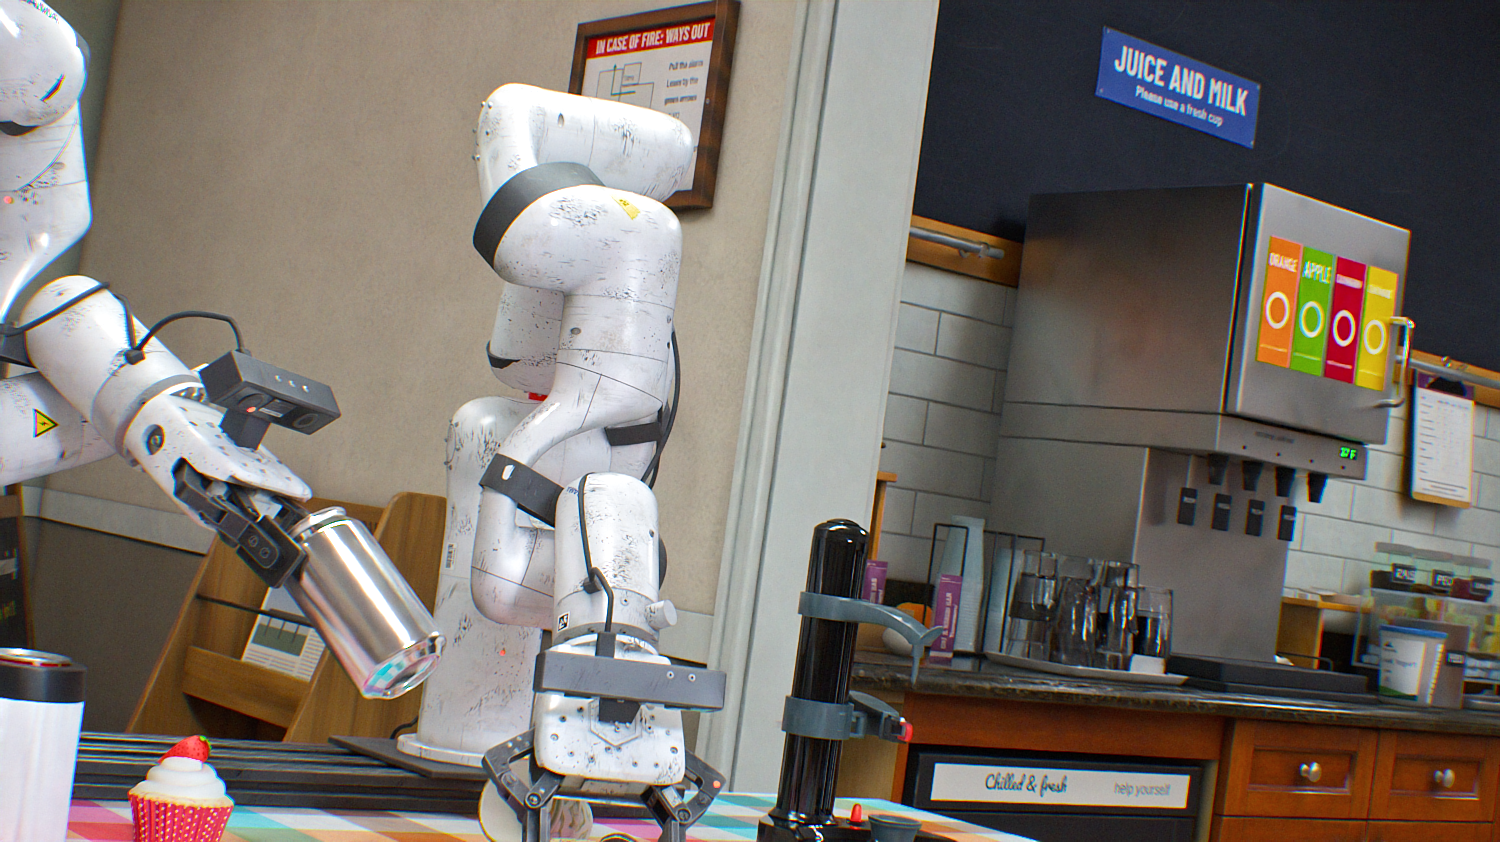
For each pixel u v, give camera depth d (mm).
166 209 4166
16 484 3913
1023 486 3732
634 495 1579
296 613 3373
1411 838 3649
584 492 1576
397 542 3112
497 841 1596
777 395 2637
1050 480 3685
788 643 2656
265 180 3843
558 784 1457
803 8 2684
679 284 2840
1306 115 4374
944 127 3763
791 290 2644
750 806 2102
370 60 3598
